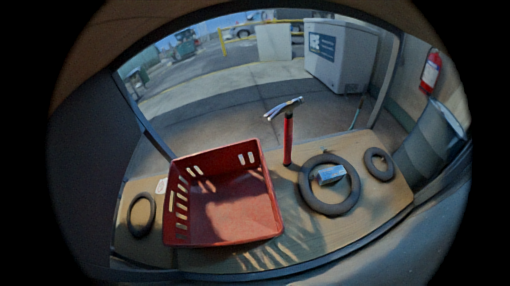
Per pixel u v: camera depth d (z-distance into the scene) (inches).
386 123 38.89
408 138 22.15
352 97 51.15
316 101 50.99
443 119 9.03
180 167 22.18
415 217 10.98
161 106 74.03
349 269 9.78
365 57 36.79
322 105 48.91
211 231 18.94
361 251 14.17
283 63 86.61
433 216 5.82
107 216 7.58
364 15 8.63
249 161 24.69
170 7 4.68
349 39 31.70
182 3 4.94
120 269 5.80
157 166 41.08
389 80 17.12
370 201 17.75
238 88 66.74
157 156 44.31
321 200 19.97
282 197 21.43
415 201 14.41
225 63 109.12
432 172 14.60
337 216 17.80
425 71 15.30
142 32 6.66
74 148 4.84
